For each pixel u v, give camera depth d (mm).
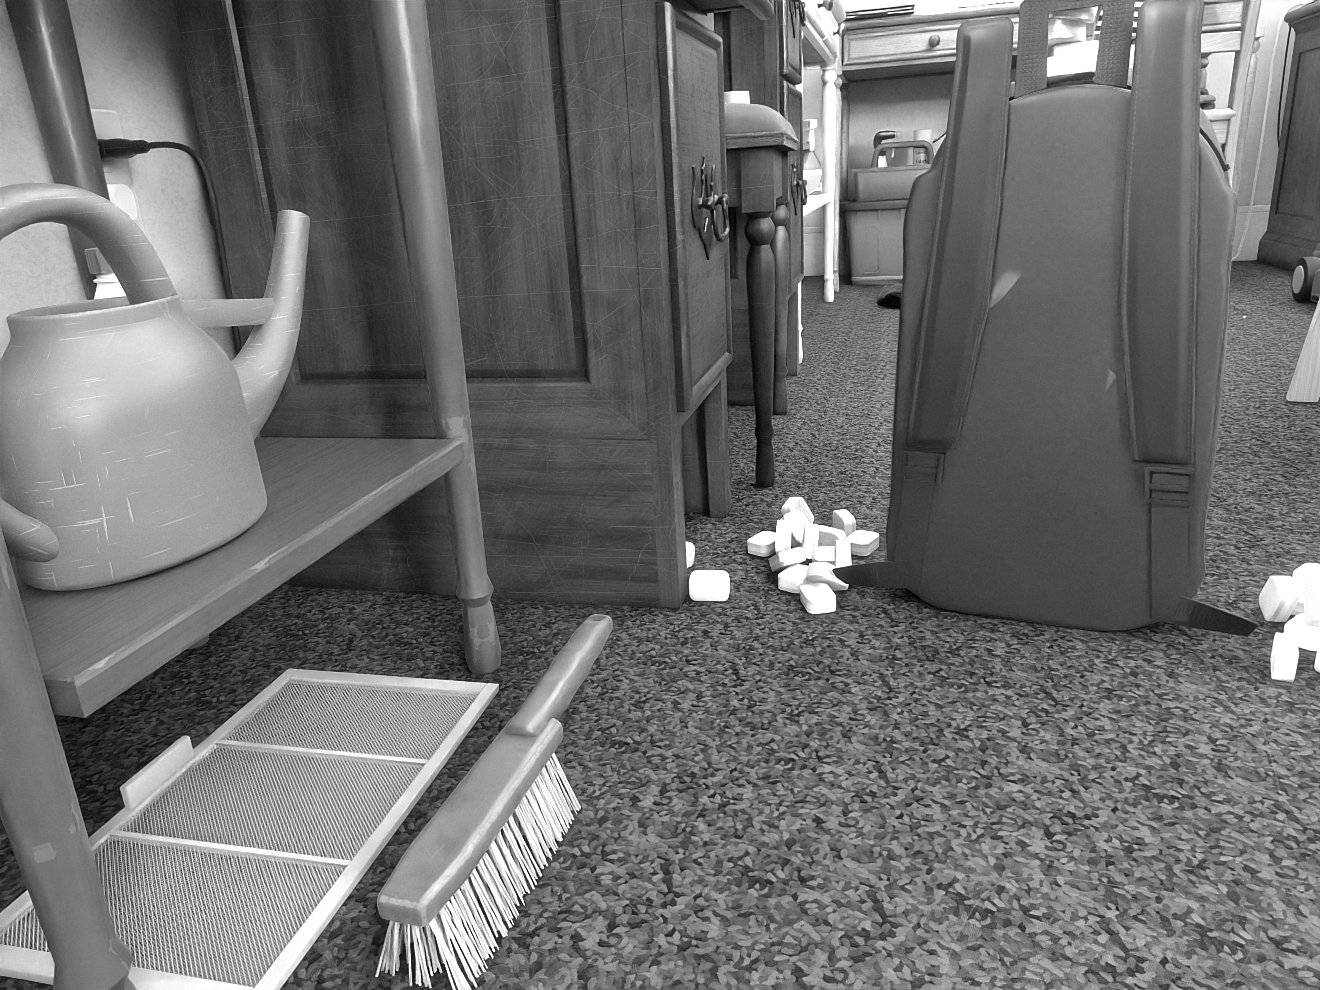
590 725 673
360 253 813
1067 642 744
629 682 727
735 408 1548
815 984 448
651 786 601
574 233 759
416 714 695
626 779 610
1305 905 475
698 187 814
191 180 897
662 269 750
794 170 1534
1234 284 2528
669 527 819
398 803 591
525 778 524
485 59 732
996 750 615
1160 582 717
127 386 442
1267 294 2332
